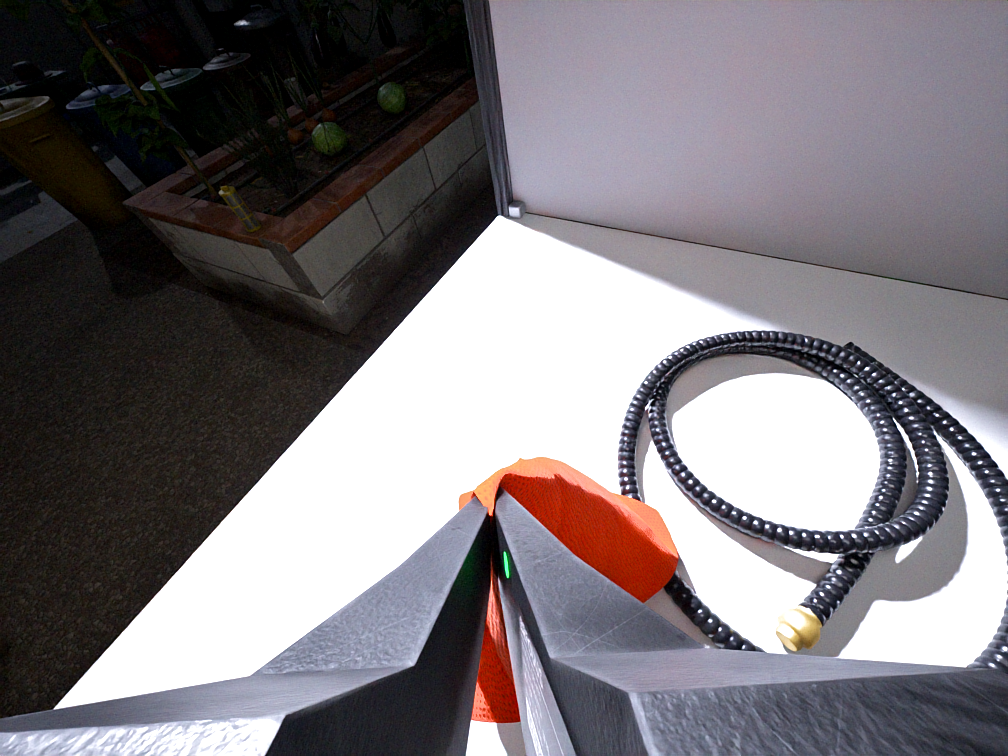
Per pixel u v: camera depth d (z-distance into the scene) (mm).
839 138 351
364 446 374
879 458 304
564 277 483
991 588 252
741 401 353
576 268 490
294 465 371
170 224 1526
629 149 443
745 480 311
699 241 487
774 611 259
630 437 326
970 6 268
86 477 1332
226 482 1252
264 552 325
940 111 310
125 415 1481
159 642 294
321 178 1591
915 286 406
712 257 471
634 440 326
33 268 2259
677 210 470
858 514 287
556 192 530
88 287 2061
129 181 2868
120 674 284
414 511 329
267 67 3023
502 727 241
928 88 304
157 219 1550
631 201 489
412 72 2287
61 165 2160
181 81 2494
